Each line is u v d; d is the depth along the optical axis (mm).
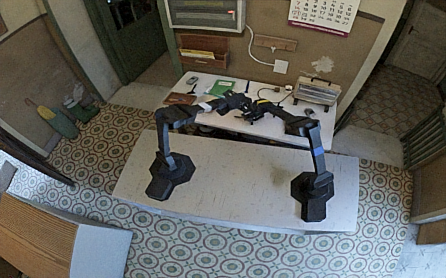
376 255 1380
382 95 2501
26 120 1586
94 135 2158
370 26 792
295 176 1030
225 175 1039
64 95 1978
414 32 2160
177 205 952
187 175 1031
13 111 1394
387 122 2231
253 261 1452
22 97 1447
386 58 2818
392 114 2307
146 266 1405
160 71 2744
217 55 1286
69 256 786
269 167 1061
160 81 2620
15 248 735
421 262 1222
